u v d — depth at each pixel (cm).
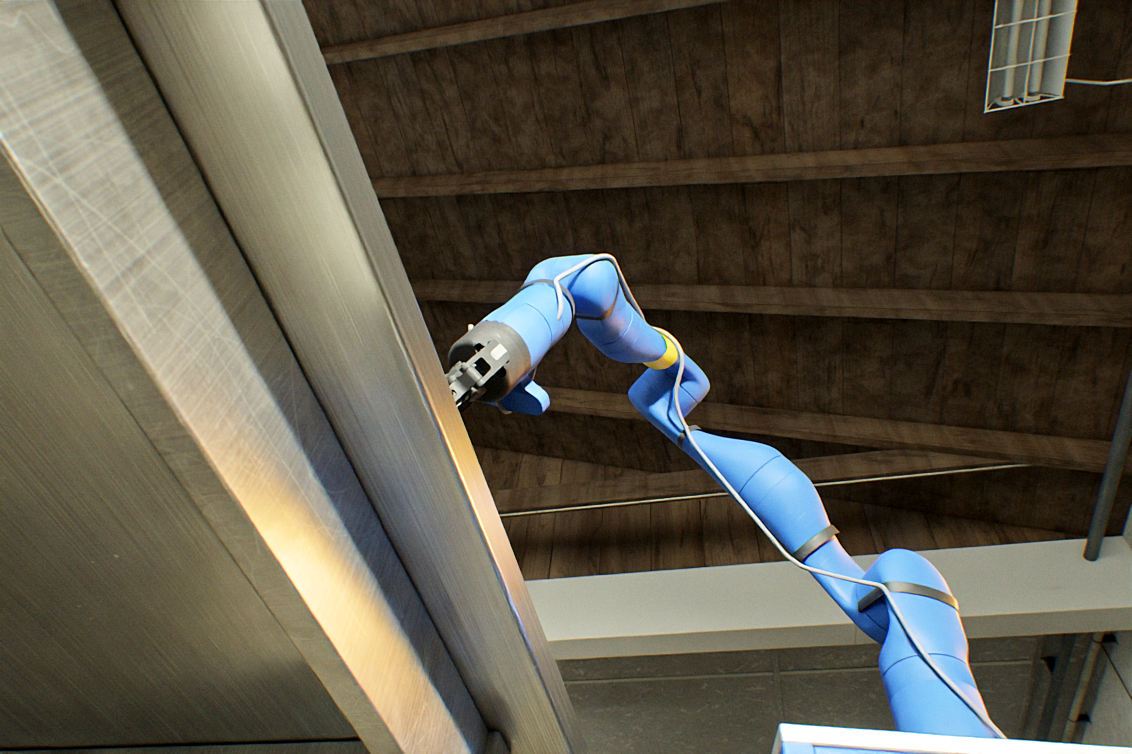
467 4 296.4
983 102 241.8
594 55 287.1
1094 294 262.1
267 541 34.5
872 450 344.6
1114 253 252.3
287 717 61.7
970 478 331.2
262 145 32.4
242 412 33.9
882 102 254.4
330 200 33.6
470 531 45.9
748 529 370.3
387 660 44.4
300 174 33.0
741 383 353.3
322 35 334.5
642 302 331.5
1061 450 295.1
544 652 56.0
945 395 311.6
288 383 37.9
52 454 45.4
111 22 29.1
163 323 29.7
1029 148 237.0
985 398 304.7
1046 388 291.2
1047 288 268.4
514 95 312.0
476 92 318.8
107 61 28.6
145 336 28.7
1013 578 312.3
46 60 25.8
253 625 54.2
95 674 60.6
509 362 75.5
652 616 338.9
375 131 354.8
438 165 351.1
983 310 269.4
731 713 425.0
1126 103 226.1
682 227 316.1
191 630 55.4
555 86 301.7
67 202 25.9
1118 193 241.2
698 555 364.8
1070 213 250.6
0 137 23.7
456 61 313.9
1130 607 291.7
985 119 244.5
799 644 325.5
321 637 38.4
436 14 304.8
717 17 260.2
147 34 30.0
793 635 322.2
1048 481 315.6
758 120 275.7
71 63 26.9
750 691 410.4
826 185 279.6
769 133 276.8
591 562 377.0
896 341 306.1
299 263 35.7
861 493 363.0
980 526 340.5
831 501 372.0
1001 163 237.7
